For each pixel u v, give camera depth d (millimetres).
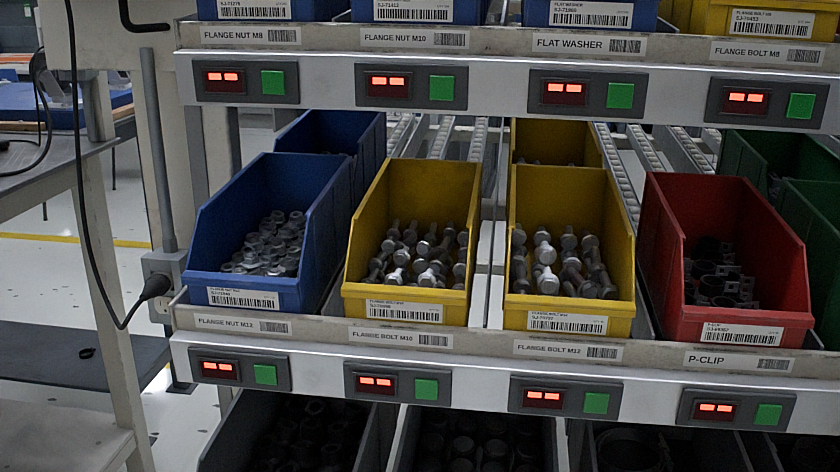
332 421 1169
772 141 1167
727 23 680
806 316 686
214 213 835
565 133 1211
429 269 813
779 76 665
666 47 689
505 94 710
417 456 1093
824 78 659
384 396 753
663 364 725
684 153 1328
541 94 697
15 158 1222
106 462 1451
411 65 704
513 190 855
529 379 722
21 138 1371
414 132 1429
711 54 685
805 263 709
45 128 1445
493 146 3943
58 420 1581
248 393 1006
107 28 885
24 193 1148
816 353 701
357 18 729
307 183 1002
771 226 808
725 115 680
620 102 689
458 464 1011
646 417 731
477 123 1635
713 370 721
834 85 661
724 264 882
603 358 731
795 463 1032
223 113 917
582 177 943
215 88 740
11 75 3165
